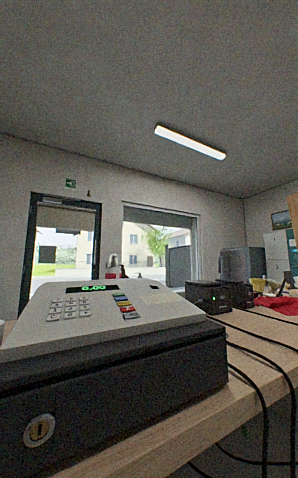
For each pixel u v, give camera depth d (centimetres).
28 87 153.6
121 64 135.5
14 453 14.8
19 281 197.5
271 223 355.3
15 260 198.2
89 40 120.9
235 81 148.0
